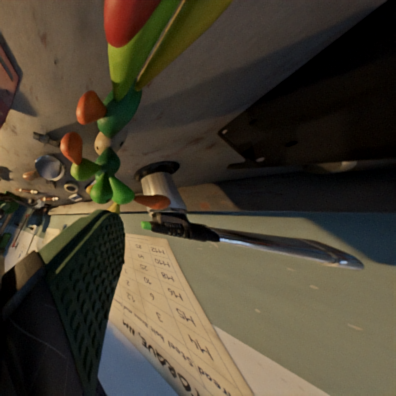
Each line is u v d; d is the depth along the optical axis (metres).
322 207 0.222
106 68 0.162
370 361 0.194
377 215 0.223
